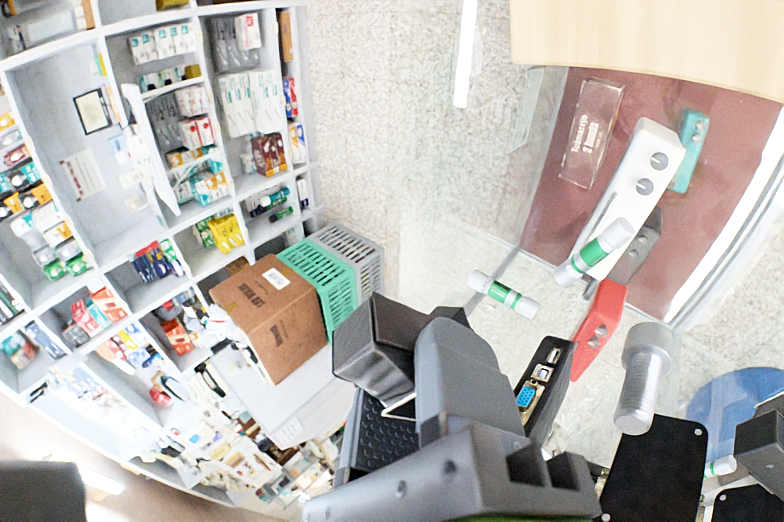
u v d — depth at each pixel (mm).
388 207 1699
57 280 1022
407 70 1181
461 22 932
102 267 1106
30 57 557
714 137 358
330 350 1962
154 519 1484
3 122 589
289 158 1700
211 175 1424
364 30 1192
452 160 1283
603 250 144
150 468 1797
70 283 1015
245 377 1771
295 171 1778
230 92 1363
